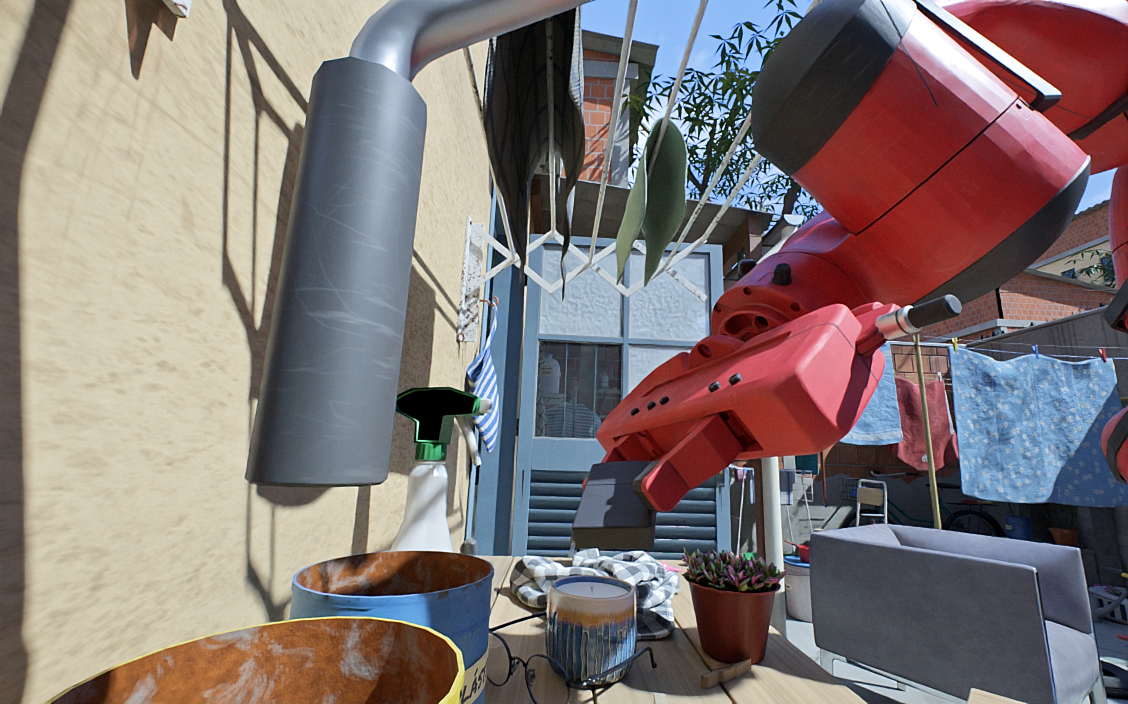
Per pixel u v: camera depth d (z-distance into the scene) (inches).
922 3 10.59
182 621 10.26
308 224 3.22
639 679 16.94
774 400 7.12
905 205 9.64
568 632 16.30
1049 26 12.27
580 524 8.60
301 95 14.08
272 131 12.77
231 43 11.12
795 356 7.32
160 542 9.62
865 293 11.33
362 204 3.30
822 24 9.47
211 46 10.52
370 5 18.55
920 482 188.31
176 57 9.60
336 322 3.11
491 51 11.84
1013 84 13.29
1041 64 12.73
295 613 10.74
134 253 8.82
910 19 9.10
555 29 19.89
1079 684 56.77
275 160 12.95
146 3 8.88
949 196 9.13
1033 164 8.62
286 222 13.55
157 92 9.19
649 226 33.75
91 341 8.08
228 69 11.06
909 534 83.56
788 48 10.00
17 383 7.00
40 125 7.19
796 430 7.13
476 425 40.74
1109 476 121.23
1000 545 73.89
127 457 8.82
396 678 8.57
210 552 11.01
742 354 10.22
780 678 17.37
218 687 7.86
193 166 10.14
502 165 15.36
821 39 9.37
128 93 8.59
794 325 8.94
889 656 63.47
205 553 10.86
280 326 3.10
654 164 28.97
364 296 3.23
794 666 18.44
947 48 9.09
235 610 11.95
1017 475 120.36
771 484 86.16
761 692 16.27
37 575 7.36
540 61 21.28
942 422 144.34
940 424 144.11
